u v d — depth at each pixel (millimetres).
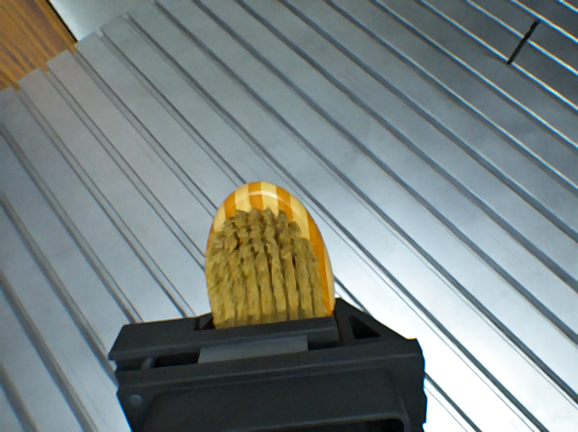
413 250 409
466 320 371
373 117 469
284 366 132
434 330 380
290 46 514
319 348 150
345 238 417
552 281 380
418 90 466
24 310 395
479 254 402
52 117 477
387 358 131
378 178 427
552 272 383
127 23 526
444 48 486
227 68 496
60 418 357
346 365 131
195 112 469
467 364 358
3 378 379
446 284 384
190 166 443
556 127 439
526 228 400
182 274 399
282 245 165
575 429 334
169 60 515
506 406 343
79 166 464
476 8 511
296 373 132
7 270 410
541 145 432
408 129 447
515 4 511
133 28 523
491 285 381
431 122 461
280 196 175
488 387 349
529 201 420
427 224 406
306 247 168
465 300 389
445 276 396
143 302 391
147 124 466
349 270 393
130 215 425
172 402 128
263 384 130
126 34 519
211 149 464
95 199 436
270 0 529
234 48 502
